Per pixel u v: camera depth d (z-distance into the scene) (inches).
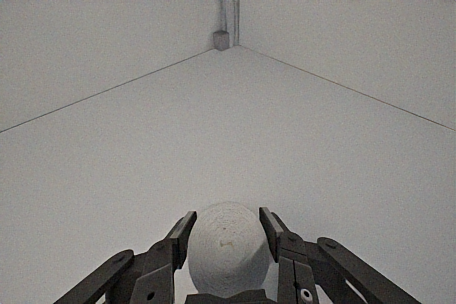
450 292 4.03
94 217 5.47
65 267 4.61
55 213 5.60
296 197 5.68
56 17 7.14
